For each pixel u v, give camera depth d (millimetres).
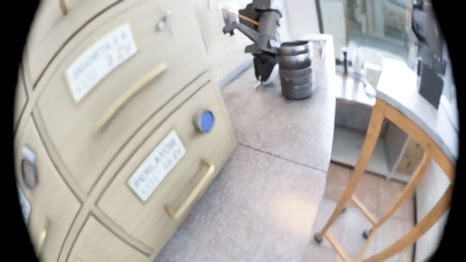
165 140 123
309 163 153
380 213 482
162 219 128
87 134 60
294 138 192
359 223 562
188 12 118
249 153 205
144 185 108
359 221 571
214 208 158
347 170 882
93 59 53
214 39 408
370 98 537
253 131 238
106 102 72
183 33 118
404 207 318
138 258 99
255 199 149
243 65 582
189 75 135
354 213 632
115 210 83
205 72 154
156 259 119
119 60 74
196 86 147
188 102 140
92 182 64
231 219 141
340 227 634
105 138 75
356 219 595
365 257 378
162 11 93
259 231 121
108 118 61
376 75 563
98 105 66
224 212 150
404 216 281
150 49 95
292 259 90
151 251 118
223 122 187
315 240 672
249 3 274
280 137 204
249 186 165
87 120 59
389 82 138
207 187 185
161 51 104
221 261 109
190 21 123
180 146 138
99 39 53
